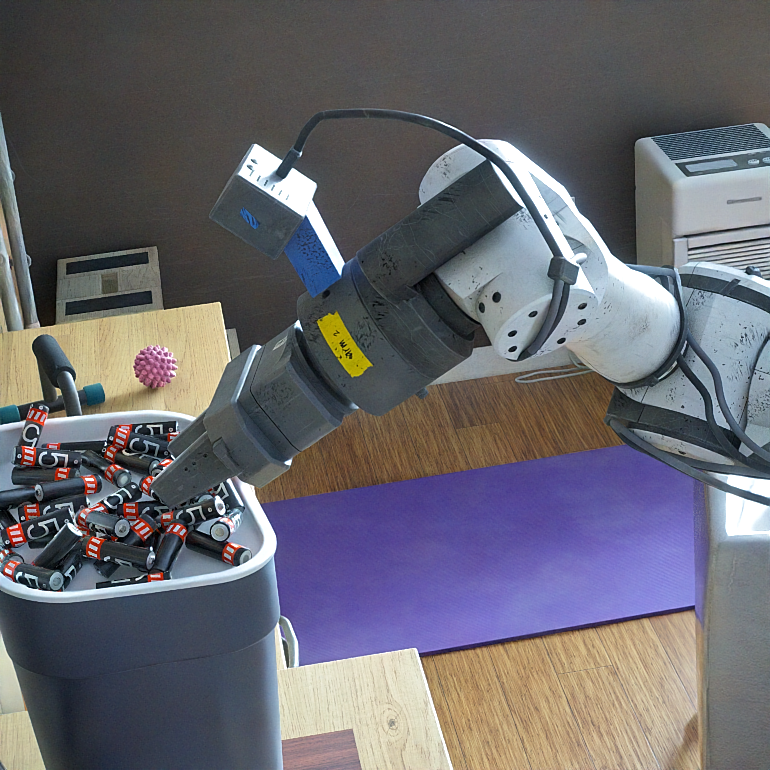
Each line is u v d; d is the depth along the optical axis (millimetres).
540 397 3950
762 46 3825
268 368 1041
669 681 2984
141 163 3722
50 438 1329
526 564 3327
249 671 1183
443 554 3383
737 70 3840
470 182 960
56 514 1188
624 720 2901
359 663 1620
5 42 3564
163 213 3779
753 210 3580
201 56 3641
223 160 3748
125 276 3643
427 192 1025
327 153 3777
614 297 1079
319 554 3421
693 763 2790
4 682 1673
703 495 2182
